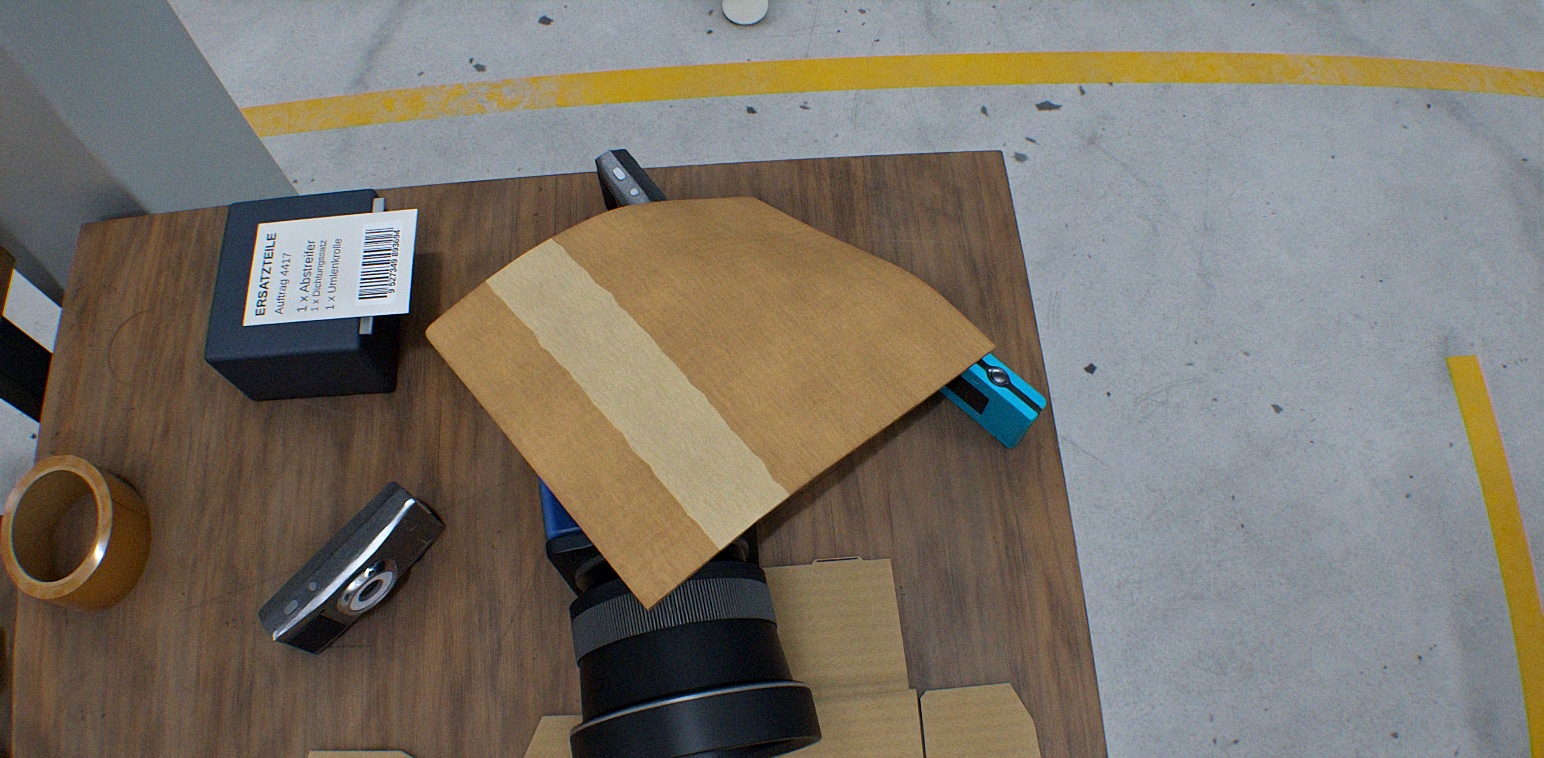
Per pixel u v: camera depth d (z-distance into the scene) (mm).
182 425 665
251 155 962
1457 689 1460
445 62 1900
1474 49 1978
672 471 529
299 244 633
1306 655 1488
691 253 599
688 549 511
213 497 646
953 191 740
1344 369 1674
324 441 662
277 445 660
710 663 493
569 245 596
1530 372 1677
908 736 593
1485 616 1505
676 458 532
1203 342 1690
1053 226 1771
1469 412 1645
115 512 593
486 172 1803
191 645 607
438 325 574
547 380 552
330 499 647
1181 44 1940
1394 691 1463
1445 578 1532
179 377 678
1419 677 1470
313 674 603
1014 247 723
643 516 519
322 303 617
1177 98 1887
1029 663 613
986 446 666
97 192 727
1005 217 732
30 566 588
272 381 642
